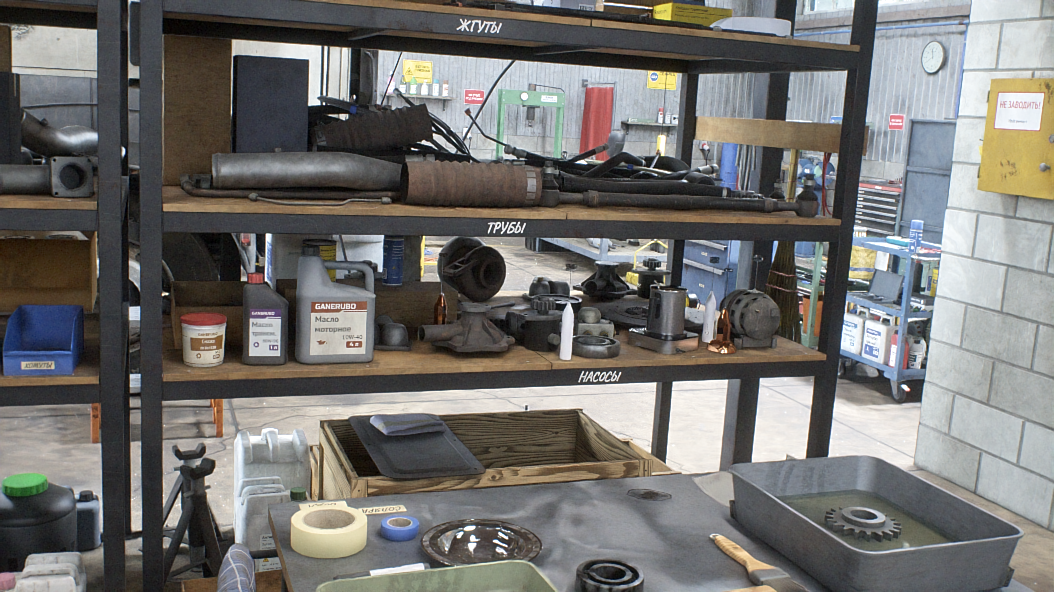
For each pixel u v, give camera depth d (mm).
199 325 2531
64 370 2415
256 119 2923
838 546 1440
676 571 1515
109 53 2310
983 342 4390
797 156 3577
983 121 4383
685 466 4595
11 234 3273
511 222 2710
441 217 2643
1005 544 1482
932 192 6340
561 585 1449
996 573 1496
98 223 2366
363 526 1521
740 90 14058
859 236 6648
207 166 2901
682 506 1773
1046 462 4076
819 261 6511
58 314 2611
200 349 2547
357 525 1519
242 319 2785
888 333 5993
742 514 1688
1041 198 4097
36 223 2322
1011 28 4234
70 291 3051
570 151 13379
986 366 4373
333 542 1486
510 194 2738
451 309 3201
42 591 2519
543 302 2933
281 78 2926
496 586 1405
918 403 5897
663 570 1516
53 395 2400
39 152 2936
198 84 2854
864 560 1405
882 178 11494
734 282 7576
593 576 1422
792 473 1769
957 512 1626
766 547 1620
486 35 2597
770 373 3073
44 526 3033
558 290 3756
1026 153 4016
